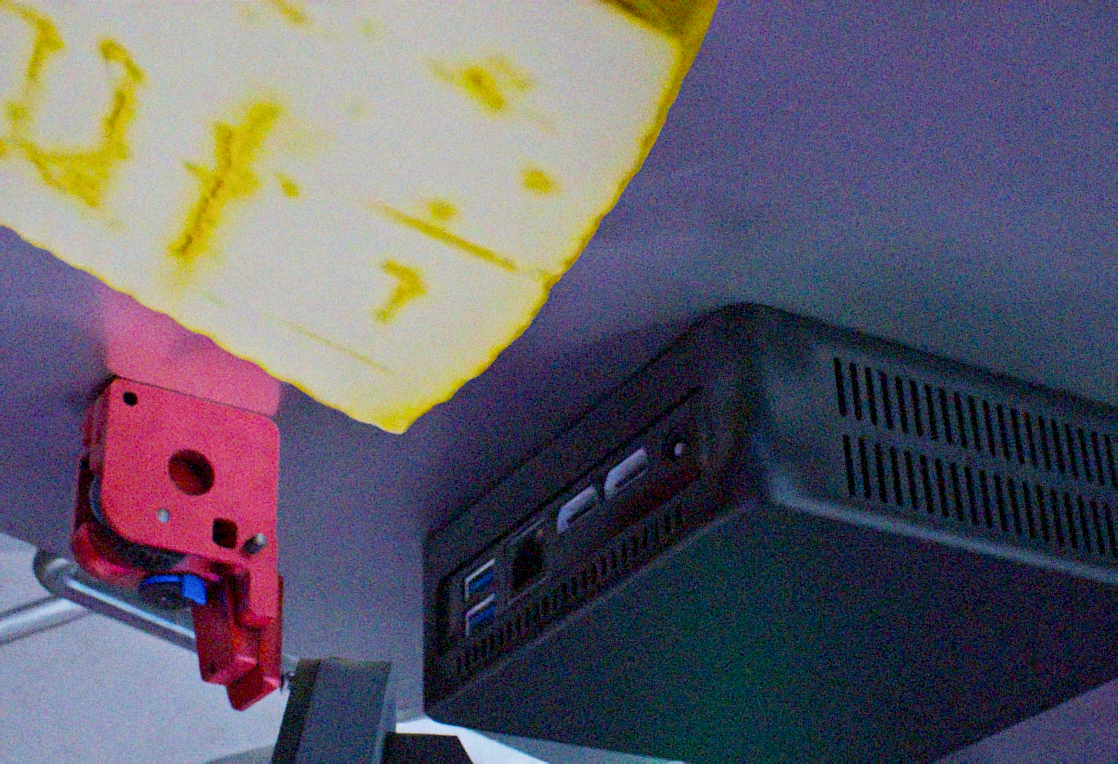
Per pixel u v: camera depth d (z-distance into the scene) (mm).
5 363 381
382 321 304
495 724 446
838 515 359
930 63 311
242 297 312
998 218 350
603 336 381
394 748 141
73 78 284
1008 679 434
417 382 313
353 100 269
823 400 369
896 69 312
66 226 313
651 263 359
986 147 331
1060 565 383
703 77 312
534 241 279
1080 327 384
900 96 318
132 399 389
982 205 346
